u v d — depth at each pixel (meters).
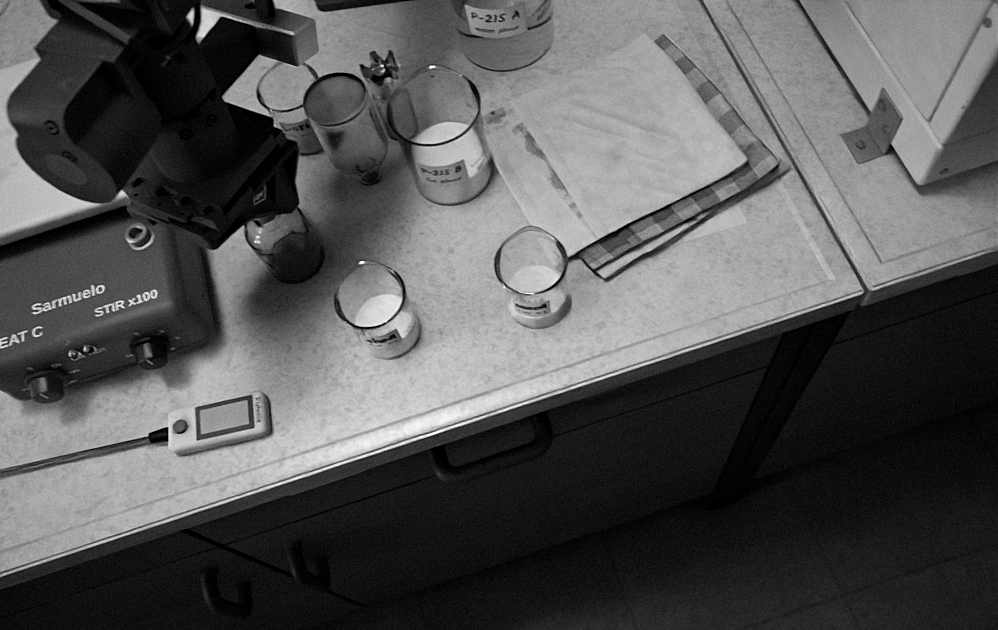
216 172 0.577
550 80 0.804
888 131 0.705
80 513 0.682
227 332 0.734
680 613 1.437
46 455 0.707
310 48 0.587
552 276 0.695
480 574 1.502
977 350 1.073
